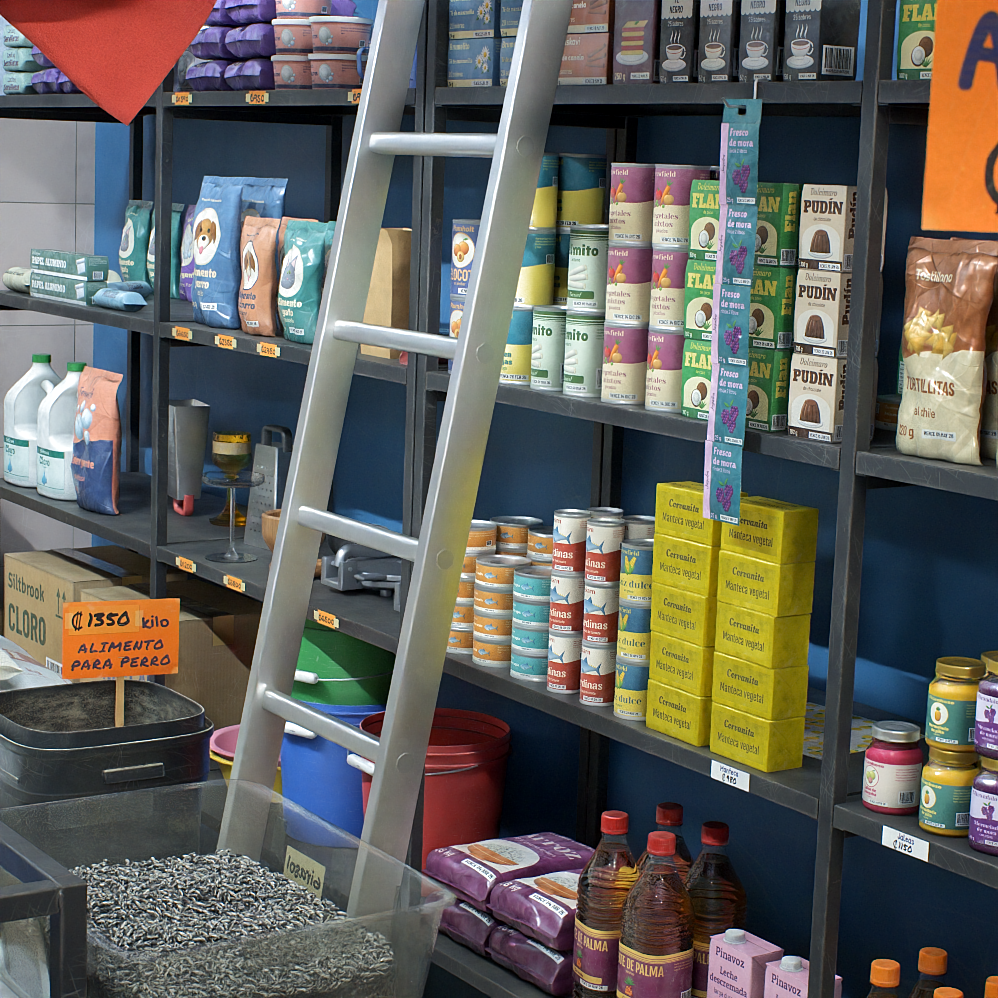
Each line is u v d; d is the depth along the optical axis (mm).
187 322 4190
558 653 3162
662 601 2947
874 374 2672
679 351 2917
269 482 4316
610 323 3009
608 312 3012
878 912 3199
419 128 3354
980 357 2473
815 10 2630
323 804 3917
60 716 3914
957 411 2491
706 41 2805
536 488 3872
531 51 2872
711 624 2882
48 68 4790
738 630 2816
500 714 4009
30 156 5291
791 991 2880
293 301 3792
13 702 3858
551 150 3778
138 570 4905
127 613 3888
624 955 3059
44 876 1855
